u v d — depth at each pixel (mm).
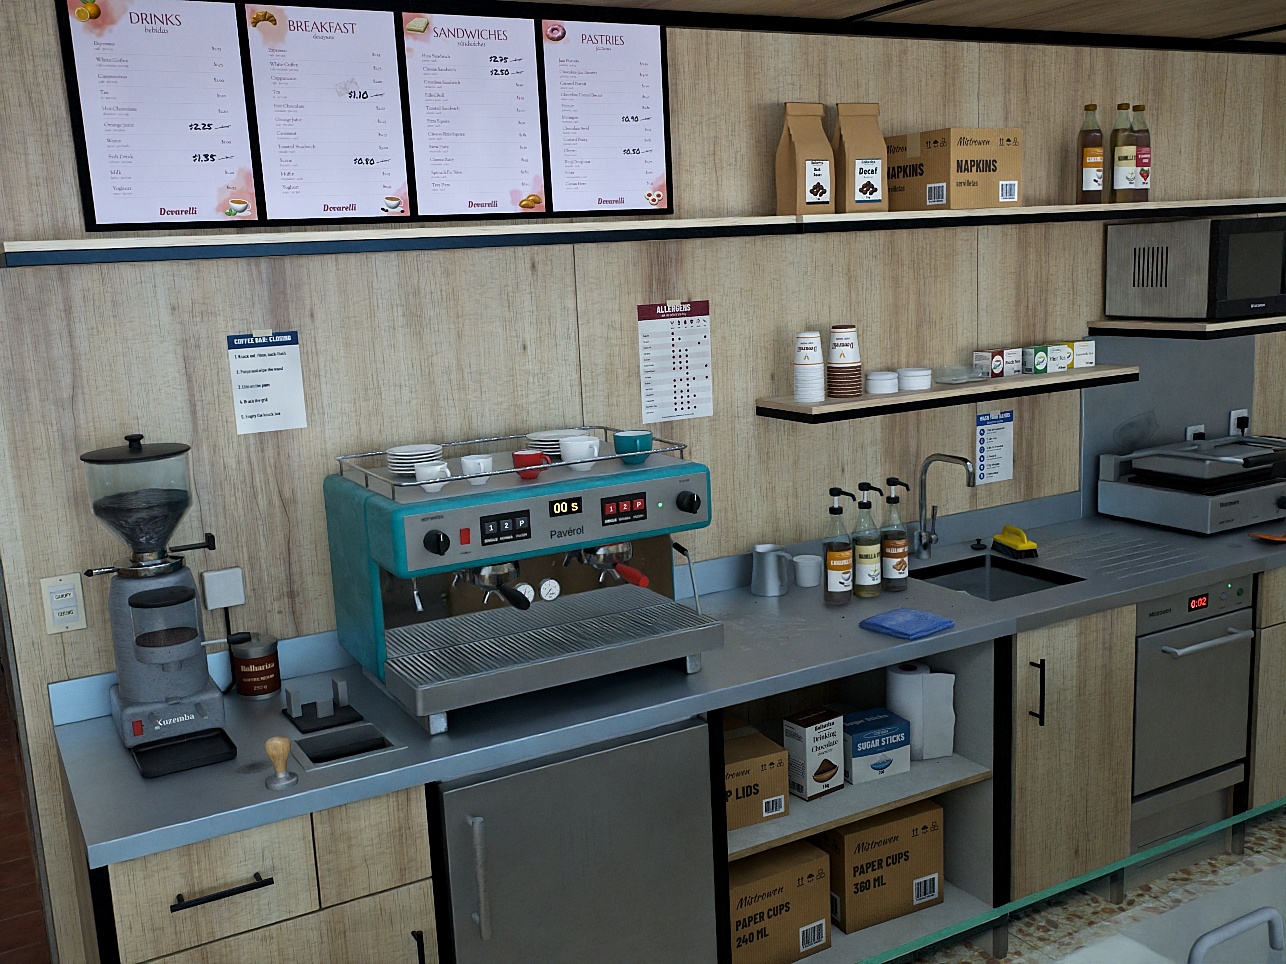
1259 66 4093
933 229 3527
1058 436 3890
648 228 2768
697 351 3202
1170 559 3437
